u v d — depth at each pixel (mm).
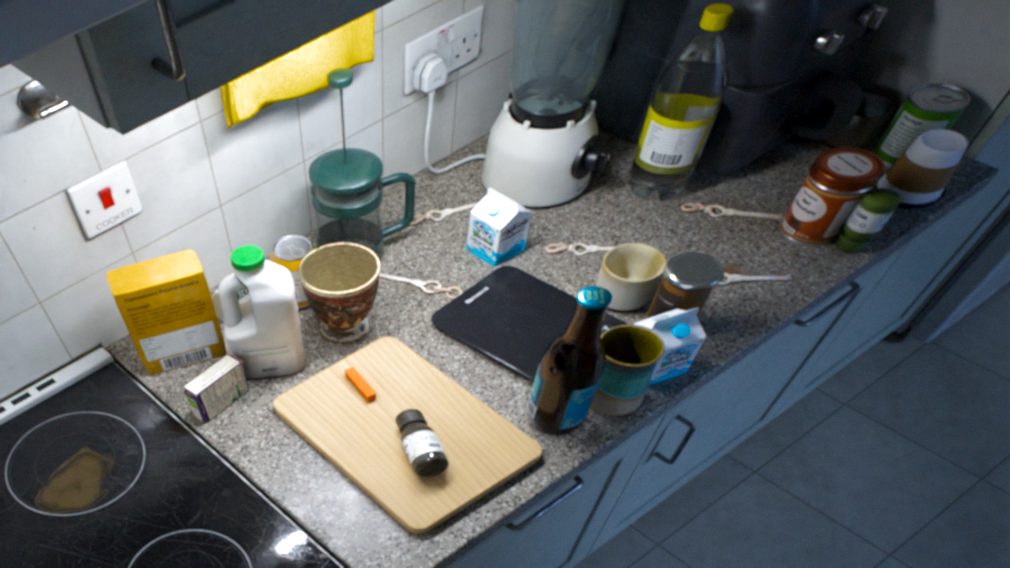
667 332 1057
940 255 1749
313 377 1180
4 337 1150
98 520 1112
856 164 1138
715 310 1184
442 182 1401
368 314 1190
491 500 1059
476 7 1216
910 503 1924
